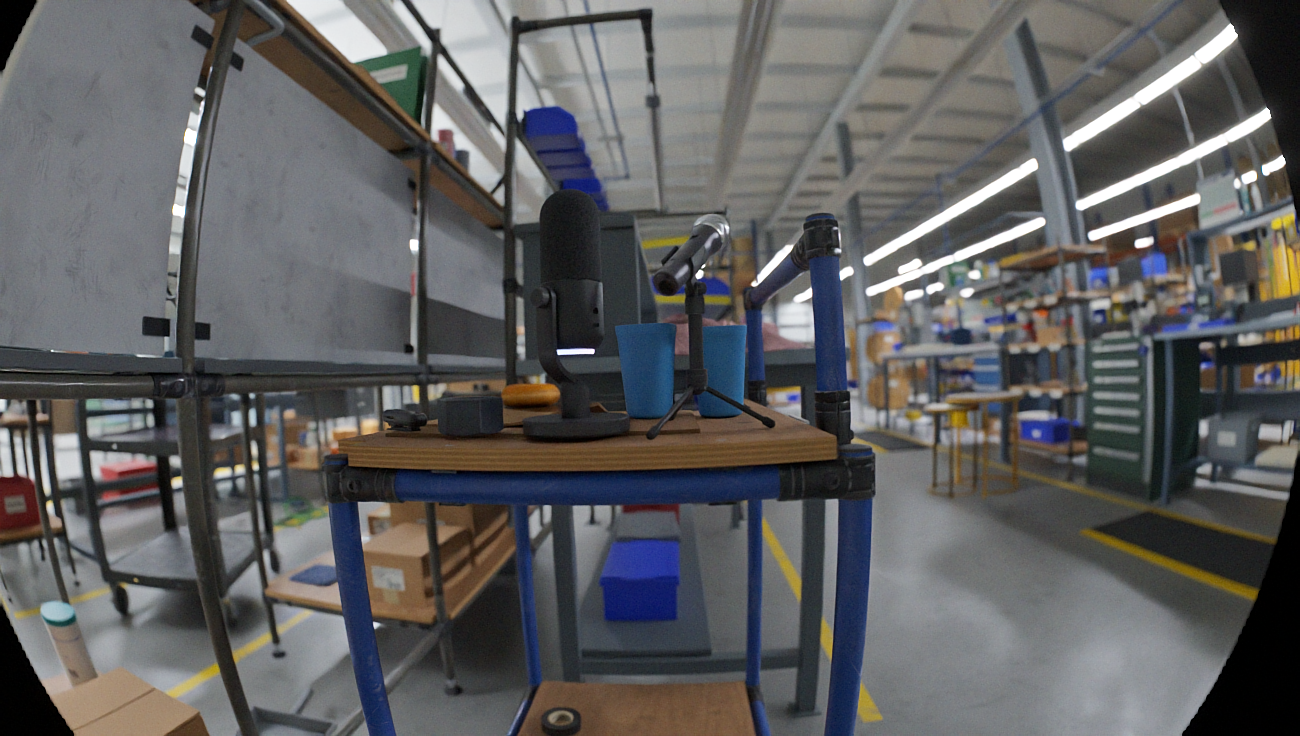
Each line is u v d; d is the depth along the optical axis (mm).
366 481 411
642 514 1940
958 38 6805
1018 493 2642
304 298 850
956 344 4715
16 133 244
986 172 13148
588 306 453
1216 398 1782
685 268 442
